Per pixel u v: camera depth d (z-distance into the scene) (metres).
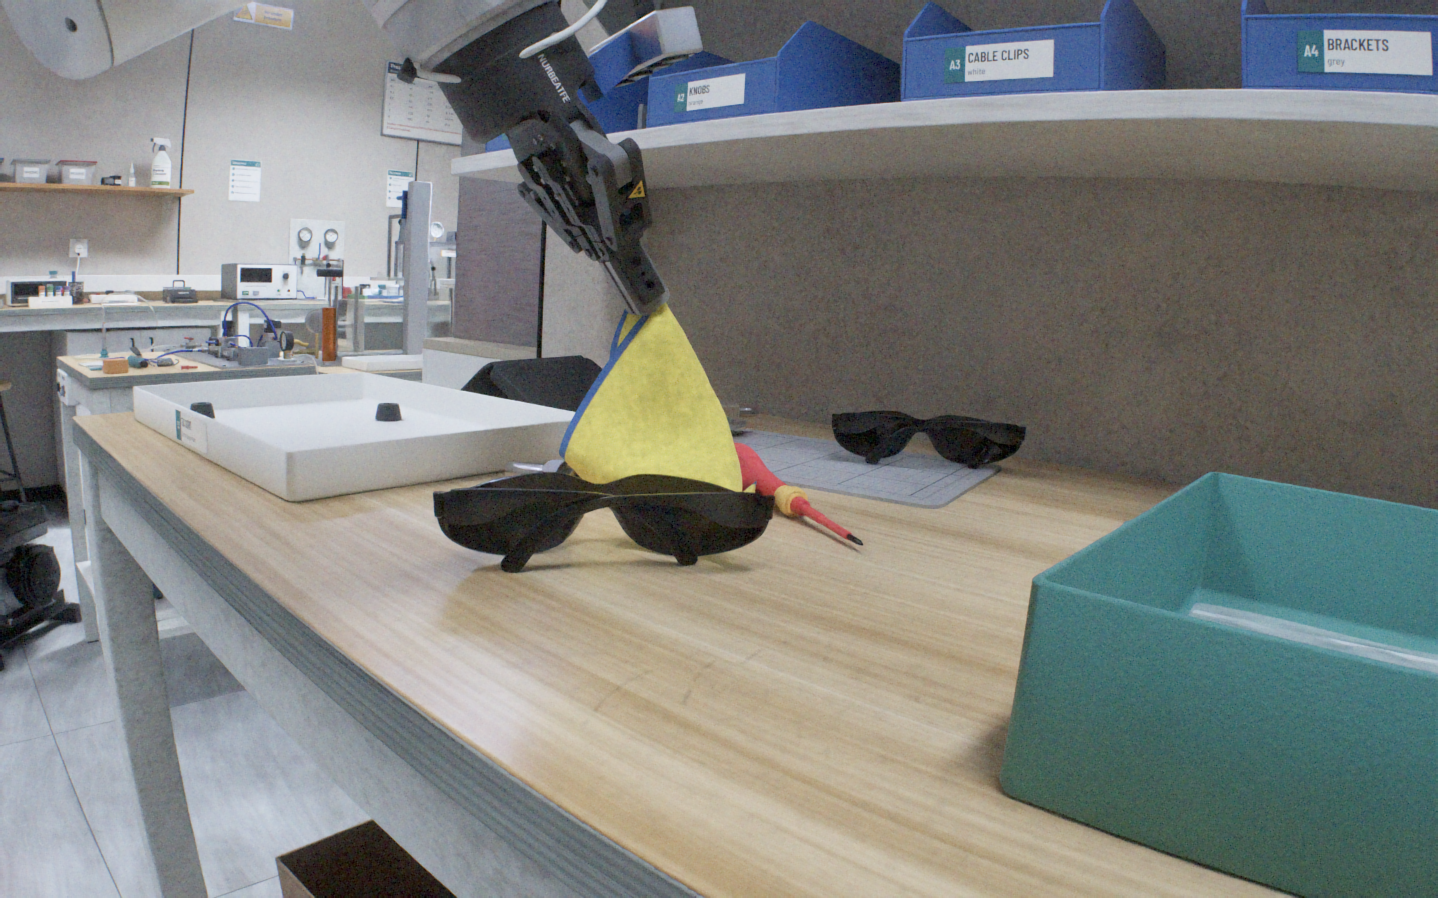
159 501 0.434
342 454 0.469
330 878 0.795
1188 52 0.605
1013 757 0.206
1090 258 0.680
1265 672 0.163
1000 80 0.511
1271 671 0.162
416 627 0.299
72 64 0.264
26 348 3.163
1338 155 0.451
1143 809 0.182
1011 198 0.720
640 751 0.227
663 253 0.995
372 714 0.262
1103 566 0.242
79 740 1.554
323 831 1.425
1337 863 0.150
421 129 4.560
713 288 0.950
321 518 0.425
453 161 0.901
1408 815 0.140
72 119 3.151
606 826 0.191
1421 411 0.519
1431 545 0.294
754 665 0.289
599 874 0.191
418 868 0.889
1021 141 0.560
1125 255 0.660
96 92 3.210
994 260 0.737
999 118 0.510
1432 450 0.515
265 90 3.847
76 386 1.740
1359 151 0.430
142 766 0.690
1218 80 0.593
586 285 1.086
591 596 0.346
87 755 1.506
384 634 0.290
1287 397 0.585
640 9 0.443
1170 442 0.649
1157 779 0.180
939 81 0.538
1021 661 0.205
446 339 1.532
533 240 1.406
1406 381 0.525
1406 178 0.472
